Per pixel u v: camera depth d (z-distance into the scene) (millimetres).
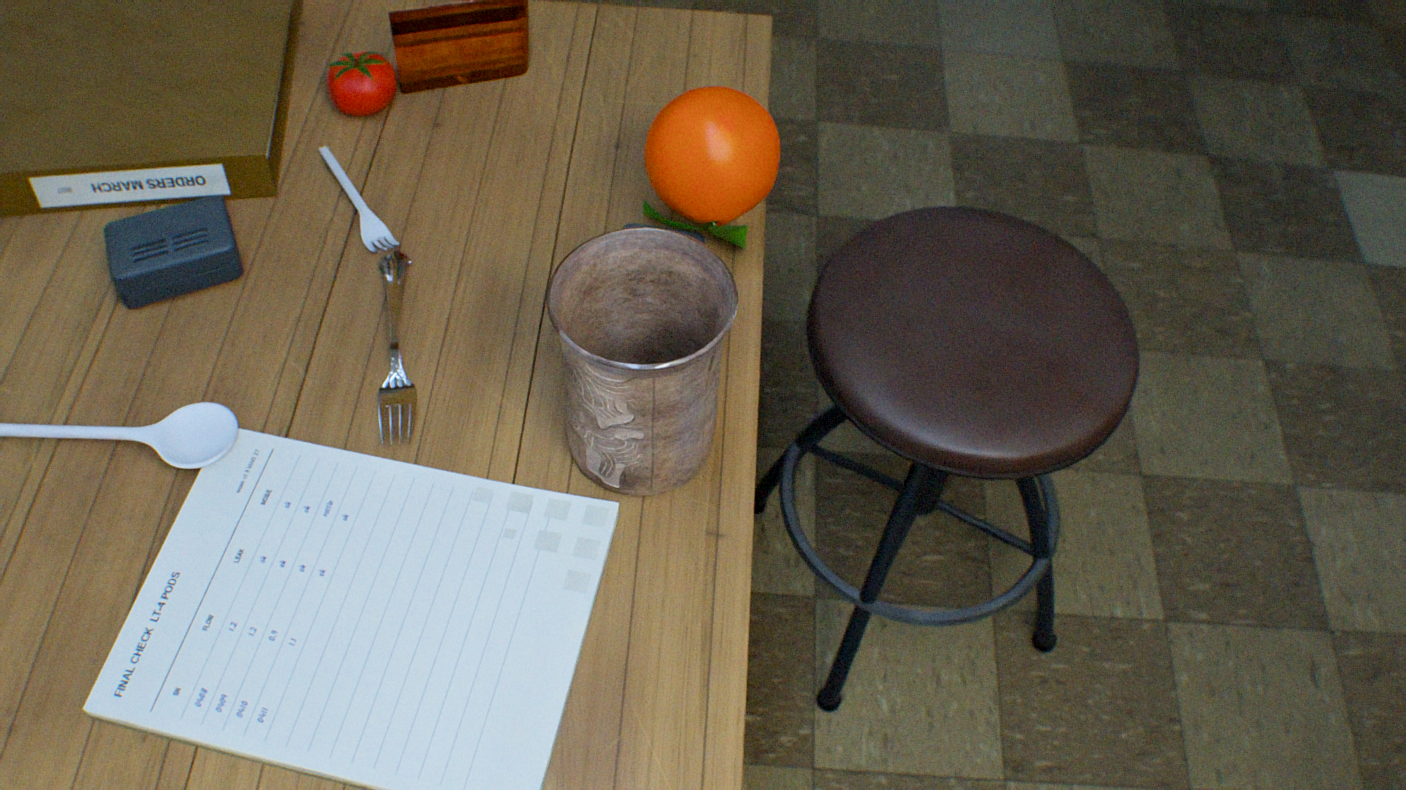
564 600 799
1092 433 1211
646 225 955
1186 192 2137
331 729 743
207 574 802
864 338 1261
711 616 805
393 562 812
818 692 1562
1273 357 1922
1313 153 2213
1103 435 1226
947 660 1606
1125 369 1252
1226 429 1836
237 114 1013
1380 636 1635
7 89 1035
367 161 1044
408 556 815
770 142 911
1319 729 1555
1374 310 1989
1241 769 1522
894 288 1303
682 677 779
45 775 726
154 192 998
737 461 876
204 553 811
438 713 752
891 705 1568
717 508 853
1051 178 2144
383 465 856
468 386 908
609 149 1060
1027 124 2226
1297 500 1764
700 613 806
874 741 1539
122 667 761
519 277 971
